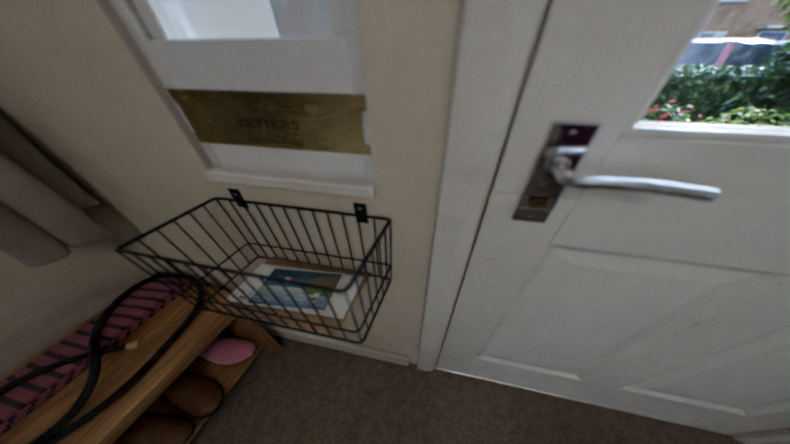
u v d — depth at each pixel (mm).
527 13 198
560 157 277
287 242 536
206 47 293
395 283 560
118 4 280
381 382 900
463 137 276
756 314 394
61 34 309
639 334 511
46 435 447
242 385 892
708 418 725
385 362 959
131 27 295
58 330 651
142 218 600
